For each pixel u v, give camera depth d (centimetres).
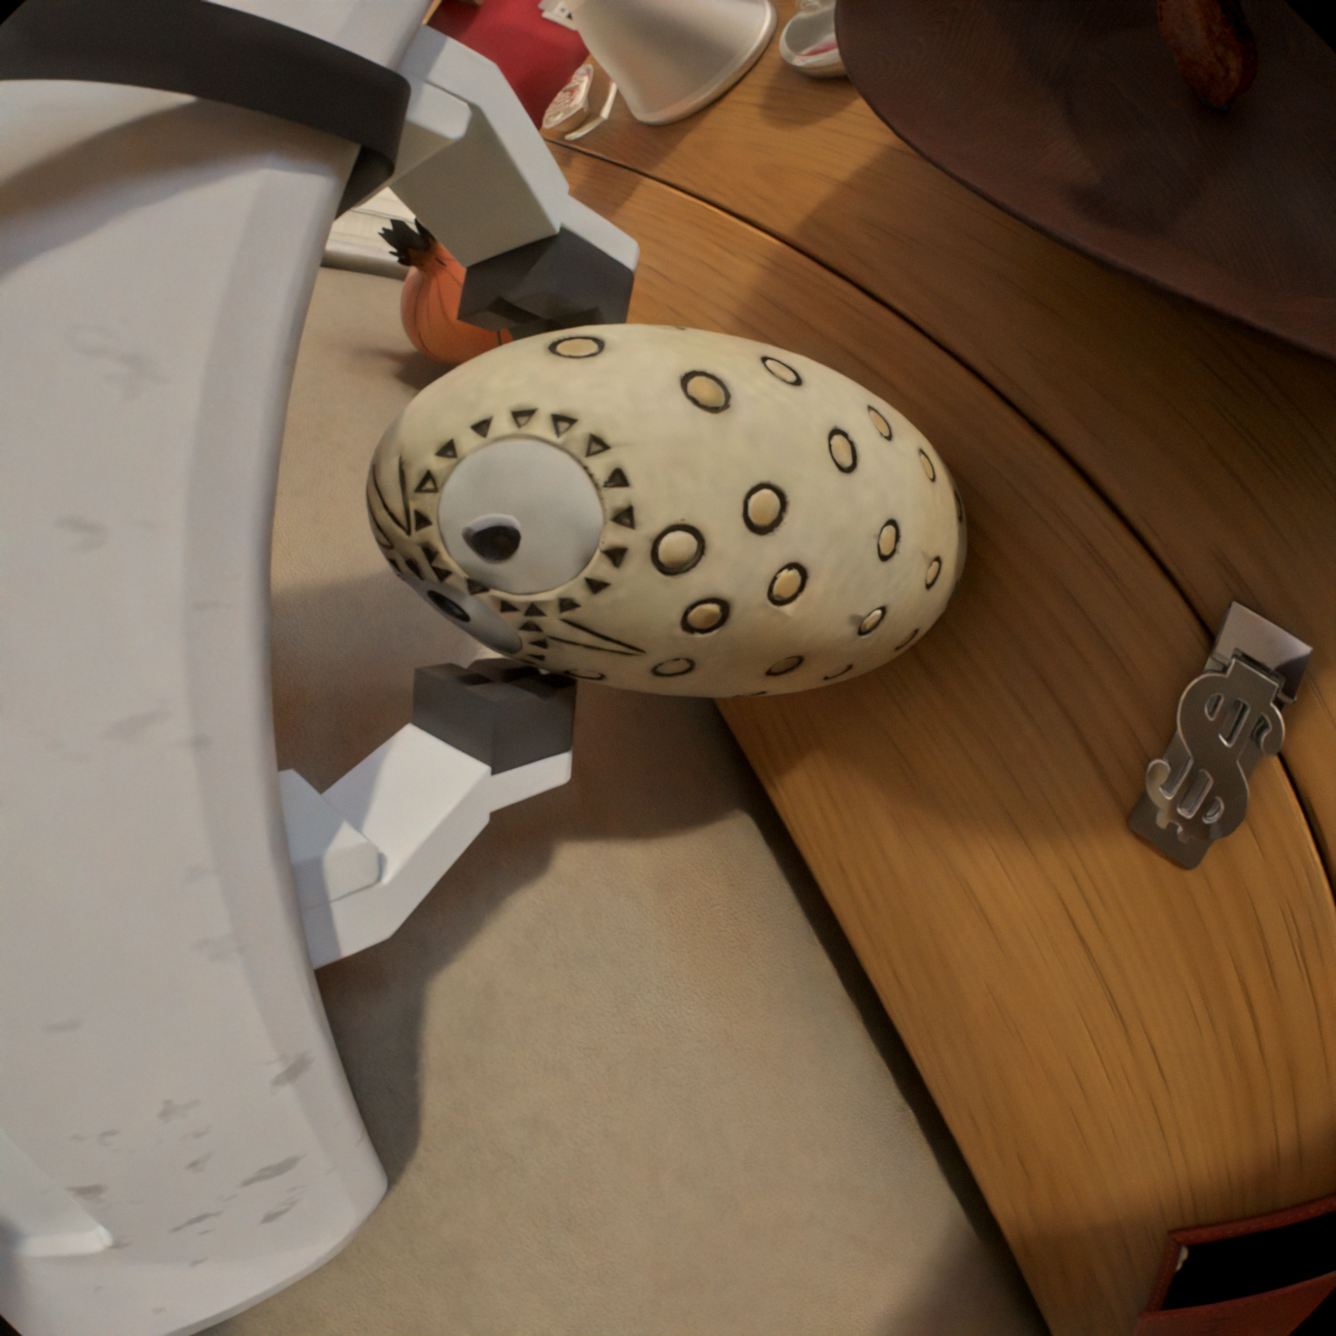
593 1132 9.3
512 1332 5.2
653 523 5.5
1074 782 9.8
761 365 6.0
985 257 9.7
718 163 15.4
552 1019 10.7
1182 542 7.7
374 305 27.5
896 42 6.4
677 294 17.6
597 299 6.1
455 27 77.9
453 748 7.0
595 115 19.9
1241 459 6.4
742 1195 9.4
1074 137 6.6
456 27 78.0
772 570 6.3
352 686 13.2
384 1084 8.1
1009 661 10.9
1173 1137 6.2
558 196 5.0
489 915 11.6
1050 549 10.0
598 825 14.7
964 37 6.0
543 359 5.1
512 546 5.3
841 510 6.4
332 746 12.0
